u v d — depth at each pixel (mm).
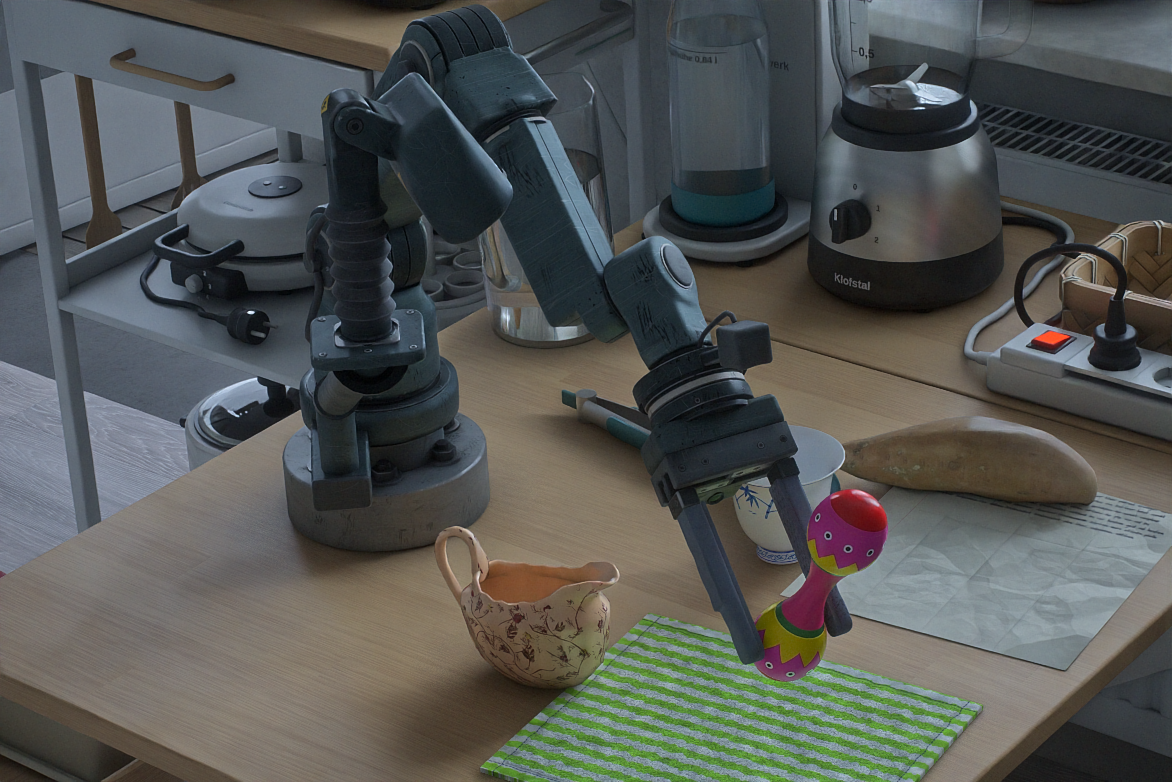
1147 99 2742
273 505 2140
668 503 1736
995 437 2071
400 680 1917
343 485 1980
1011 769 1821
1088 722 2910
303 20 2793
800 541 1728
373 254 1595
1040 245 2487
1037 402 2220
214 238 3148
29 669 1952
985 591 1981
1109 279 2331
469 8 1848
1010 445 2066
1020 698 1862
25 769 2365
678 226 2492
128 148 4556
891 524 2070
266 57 2818
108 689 1925
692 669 1905
